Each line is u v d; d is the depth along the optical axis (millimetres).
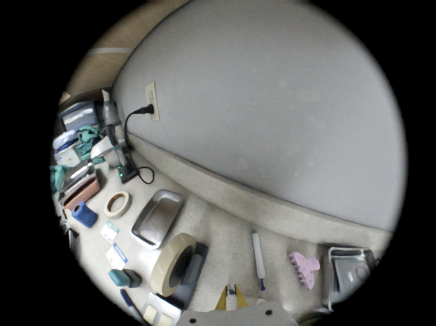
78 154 228
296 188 151
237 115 138
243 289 110
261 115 123
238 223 242
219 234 213
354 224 101
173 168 289
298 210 152
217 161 207
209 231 216
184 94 157
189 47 101
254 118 130
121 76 232
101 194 206
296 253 149
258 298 75
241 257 169
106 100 257
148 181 320
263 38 65
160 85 169
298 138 114
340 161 94
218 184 214
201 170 228
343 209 115
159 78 159
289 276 121
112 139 215
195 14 57
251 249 185
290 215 164
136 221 172
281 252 173
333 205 125
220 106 142
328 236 140
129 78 210
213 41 86
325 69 55
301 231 173
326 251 147
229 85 119
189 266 95
